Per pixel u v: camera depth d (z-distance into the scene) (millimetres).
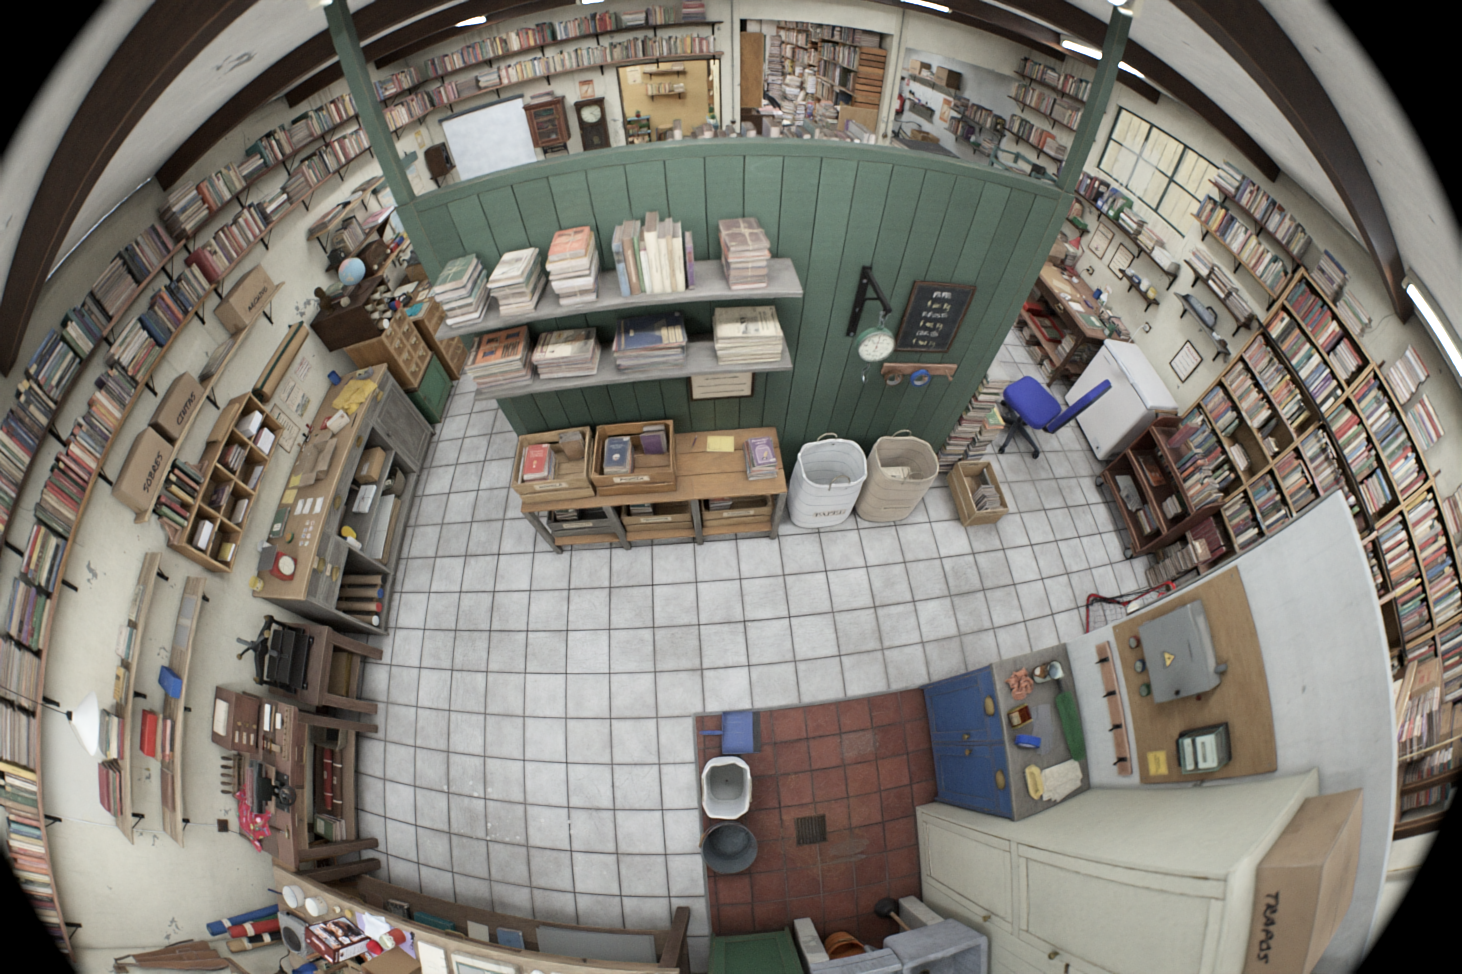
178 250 1001
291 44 534
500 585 2846
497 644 2645
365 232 2612
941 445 2906
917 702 2407
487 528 3062
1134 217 2315
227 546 1577
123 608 827
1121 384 2764
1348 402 756
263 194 1543
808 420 2603
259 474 1830
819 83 4607
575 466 2517
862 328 1981
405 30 1325
